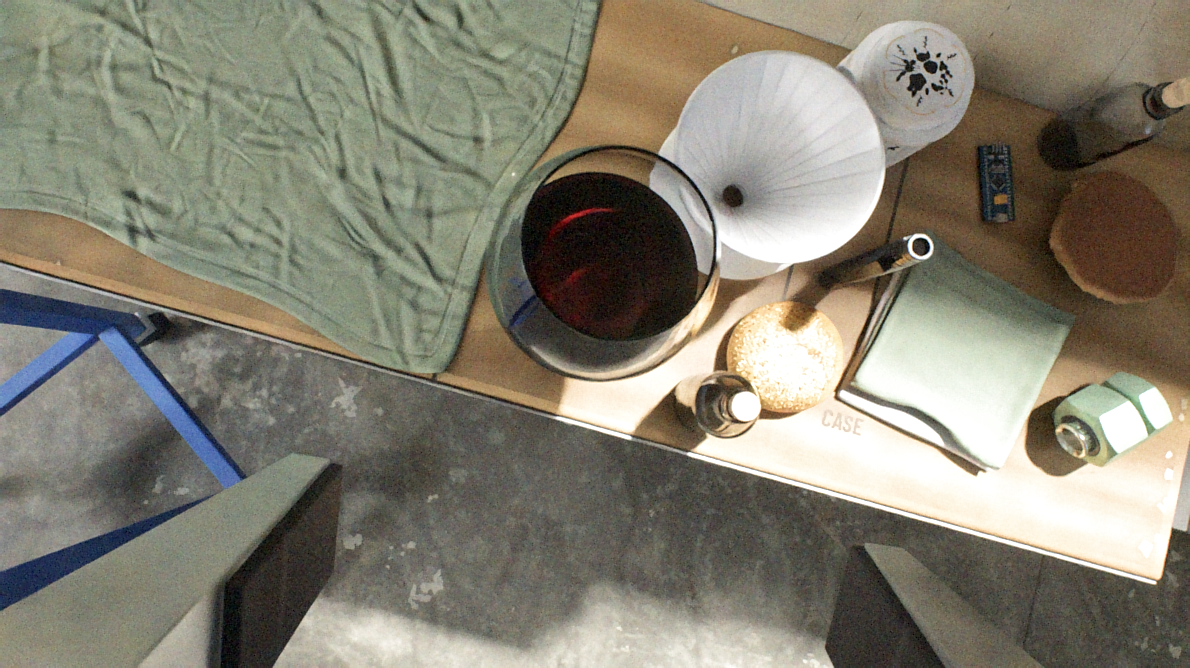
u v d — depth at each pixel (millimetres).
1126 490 530
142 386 1182
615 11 525
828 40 536
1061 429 511
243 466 1383
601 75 522
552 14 521
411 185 507
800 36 534
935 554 1463
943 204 534
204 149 499
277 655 93
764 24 532
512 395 504
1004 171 535
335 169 504
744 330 495
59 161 492
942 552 1464
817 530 1450
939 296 512
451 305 504
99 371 1375
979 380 512
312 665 1370
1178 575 1495
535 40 520
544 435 1424
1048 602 1473
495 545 1406
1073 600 1477
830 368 489
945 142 536
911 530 1463
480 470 1412
